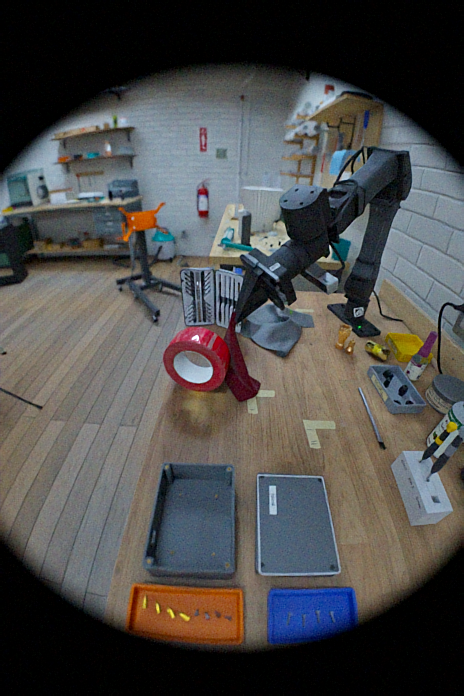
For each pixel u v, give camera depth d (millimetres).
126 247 3735
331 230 435
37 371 1851
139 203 3554
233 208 2440
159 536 310
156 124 3024
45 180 3226
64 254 4124
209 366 585
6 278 3117
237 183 3491
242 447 424
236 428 454
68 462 1300
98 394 1702
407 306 761
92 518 1089
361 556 297
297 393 527
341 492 367
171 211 3735
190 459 404
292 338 676
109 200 3062
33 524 1028
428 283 724
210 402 500
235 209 2326
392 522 329
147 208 3706
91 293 2947
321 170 1582
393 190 517
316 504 340
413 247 789
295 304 851
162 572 259
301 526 317
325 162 1512
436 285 690
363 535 317
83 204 3030
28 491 1149
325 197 363
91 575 903
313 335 704
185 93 2789
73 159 3240
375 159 463
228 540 311
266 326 710
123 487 1220
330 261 1248
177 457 406
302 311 813
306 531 312
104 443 1410
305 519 324
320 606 251
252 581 277
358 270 660
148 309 2462
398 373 568
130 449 1391
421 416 484
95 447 1386
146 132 3081
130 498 1180
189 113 2950
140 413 1593
